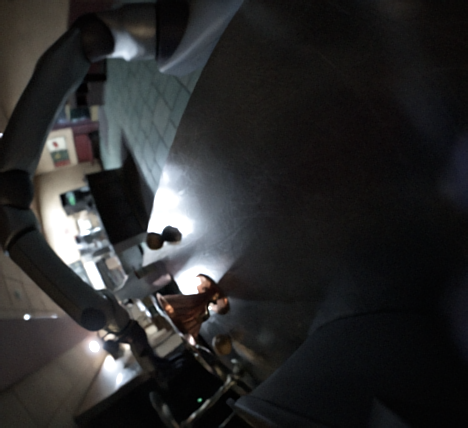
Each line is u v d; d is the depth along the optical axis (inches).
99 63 97.28
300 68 3.18
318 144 3.94
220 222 8.15
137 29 6.31
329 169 4.05
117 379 64.54
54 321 63.90
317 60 2.82
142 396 137.25
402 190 3.00
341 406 2.11
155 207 13.40
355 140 3.29
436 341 2.24
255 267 7.76
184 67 11.19
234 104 4.95
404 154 2.67
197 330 9.93
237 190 6.58
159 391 155.96
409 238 3.23
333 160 3.87
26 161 5.86
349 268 4.73
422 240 3.00
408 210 3.06
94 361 97.80
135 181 120.87
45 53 3.61
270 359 10.94
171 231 12.90
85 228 179.55
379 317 4.14
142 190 115.95
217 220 8.25
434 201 2.54
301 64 3.10
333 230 4.67
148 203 116.47
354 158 3.50
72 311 7.57
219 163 6.61
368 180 3.49
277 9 2.41
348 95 2.87
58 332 61.81
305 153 4.29
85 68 7.01
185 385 148.39
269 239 6.52
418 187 2.71
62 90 6.04
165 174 10.04
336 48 2.38
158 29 7.07
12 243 5.51
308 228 5.21
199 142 6.85
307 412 2.33
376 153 3.10
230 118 5.32
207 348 22.22
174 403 142.96
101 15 4.30
